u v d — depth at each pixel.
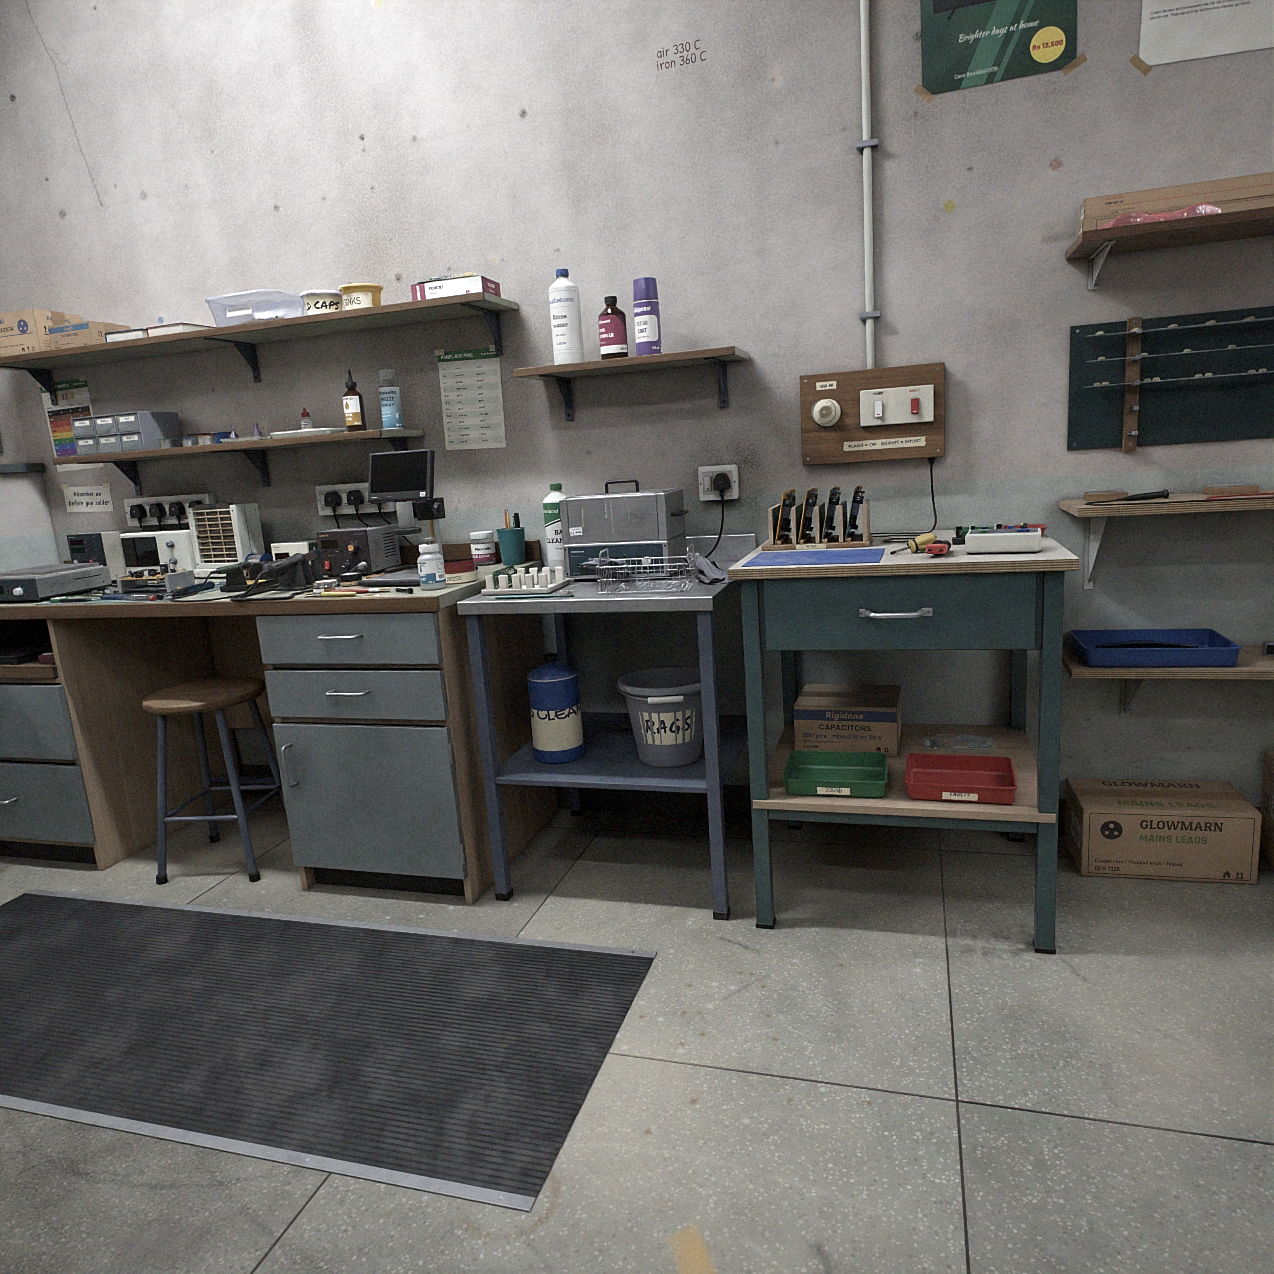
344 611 2.070
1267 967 1.701
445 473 2.596
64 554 3.076
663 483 2.416
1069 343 2.069
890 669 2.346
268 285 2.633
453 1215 1.270
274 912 2.198
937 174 2.074
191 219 2.660
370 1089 1.539
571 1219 1.249
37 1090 1.599
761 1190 1.275
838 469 2.277
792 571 1.756
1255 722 2.124
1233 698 2.127
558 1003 1.745
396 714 2.092
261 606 2.134
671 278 2.296
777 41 2.111
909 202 2.103
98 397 2.895
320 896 2.264
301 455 2.722
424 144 2.408
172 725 2.747
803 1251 1.174
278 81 2.490
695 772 2.051
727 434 2.339
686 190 2.240
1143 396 2.044
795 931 1.944
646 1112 1.442
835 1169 1.302
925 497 2.231
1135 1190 1.230
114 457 2.636
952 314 2.127
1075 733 2.247
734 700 2.488
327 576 2.541
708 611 1.869
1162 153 1.942
